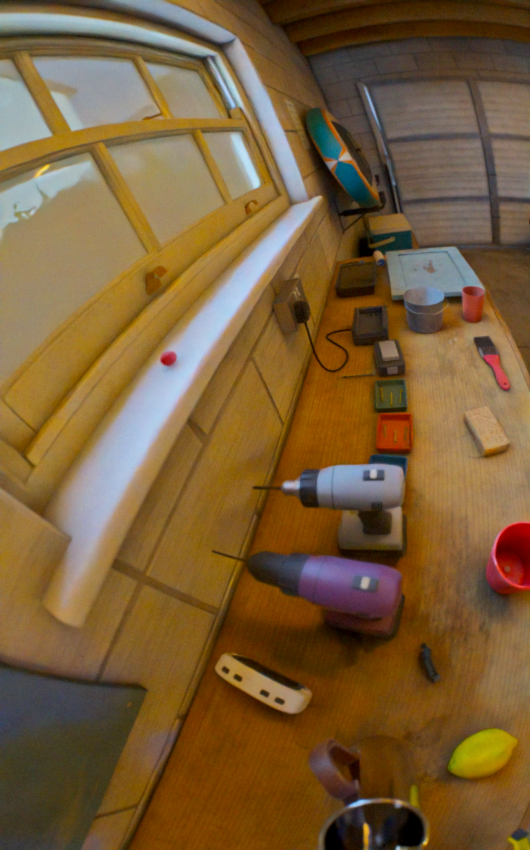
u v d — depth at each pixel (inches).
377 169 101.06
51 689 8.26
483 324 29.75
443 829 4.91
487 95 50.03
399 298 36.94
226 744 13.88
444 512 19.51
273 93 30.59
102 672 11.43
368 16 31.27
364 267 46.73
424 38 40.47
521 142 58.77
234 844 7.81
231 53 23.35
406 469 22.21
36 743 6.68
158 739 13.58
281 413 29.69
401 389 28.43
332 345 37.46
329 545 21.67
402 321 35.62
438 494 20.58
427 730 10.59
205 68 24.93
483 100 52.95
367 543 18.11
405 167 94.98
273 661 17.32
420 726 10.96
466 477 20.34
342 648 16.39
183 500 17.37
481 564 15.95
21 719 6.62
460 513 18.88
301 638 17.82
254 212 34.01
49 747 7.09
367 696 13.64
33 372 13.30
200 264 23.56
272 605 20.15
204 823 9.40
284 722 14.11
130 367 18.06
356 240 90.02
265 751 12.95
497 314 29.85
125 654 12.75
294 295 28.40
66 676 9.58
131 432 14.28
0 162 8.96
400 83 63.61
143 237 19.54
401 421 26.06
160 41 15.66
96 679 11.04
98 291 17.11
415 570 17.87
